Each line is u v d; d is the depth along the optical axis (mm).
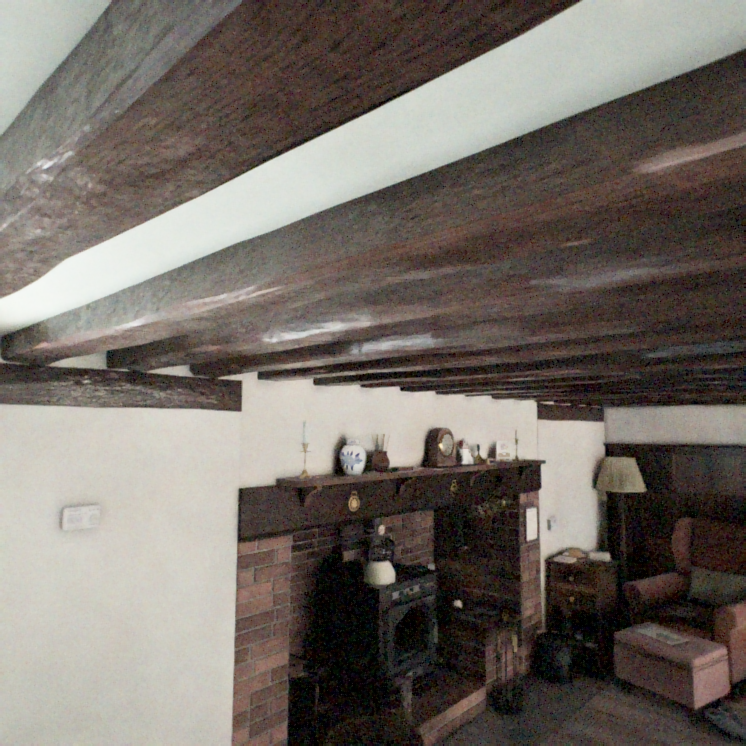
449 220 630
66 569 1962
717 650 3683
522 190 571
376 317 1173
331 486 2865
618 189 512
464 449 3663
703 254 760
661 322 1134
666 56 455
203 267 1002
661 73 477
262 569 2555
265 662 2535
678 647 3708
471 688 3659
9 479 1854
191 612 2291
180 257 1008
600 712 3657
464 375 2247
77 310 1414
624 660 3911
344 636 3548
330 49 323
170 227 857
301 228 816
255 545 2538
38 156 493
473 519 4586
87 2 398
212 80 352
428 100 512
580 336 1300
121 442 2129
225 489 2443
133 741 2090
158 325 1180
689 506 5078
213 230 871
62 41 439
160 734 2165
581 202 537
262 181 689
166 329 1225
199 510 2347
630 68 470
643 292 887
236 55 329
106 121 402
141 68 351
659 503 5248
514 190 577
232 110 388
